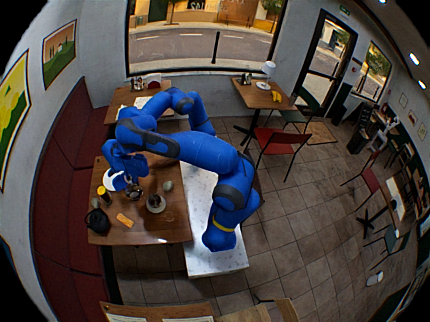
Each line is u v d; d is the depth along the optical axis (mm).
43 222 671
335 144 3022
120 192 1090
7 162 263
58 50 756
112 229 924
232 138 2635
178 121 2694
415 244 1532
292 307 724
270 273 1560
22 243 255
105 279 933
